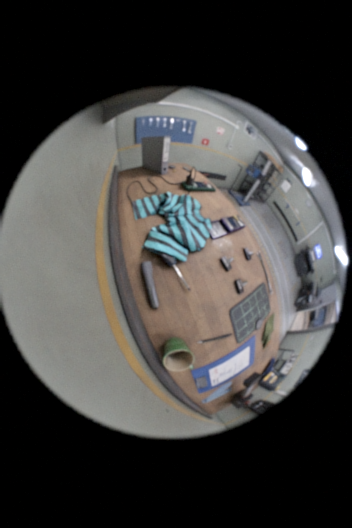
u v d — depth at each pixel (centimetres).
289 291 134.3
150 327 27.9
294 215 136.8
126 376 7.9
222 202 50.5
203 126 43.2
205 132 57.6
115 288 23.2
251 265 38.4
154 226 39.6
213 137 66.9
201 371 22.2
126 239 36.7
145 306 29.9
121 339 14.6
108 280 20.6
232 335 28.1
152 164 52.2
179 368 17.0
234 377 19.0
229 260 36.1
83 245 13.3
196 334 28.1
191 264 35.8
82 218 13.4
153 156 44.9
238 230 44.2
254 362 21.3
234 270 36.7
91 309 10.8
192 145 90.2
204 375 21.2
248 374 17.9
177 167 63.6
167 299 31.3
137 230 38.4
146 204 42.4
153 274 33.5
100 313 12.7
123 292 23.2
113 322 15.2
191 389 17.8
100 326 11.0
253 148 59.5
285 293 131.4
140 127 38.6
